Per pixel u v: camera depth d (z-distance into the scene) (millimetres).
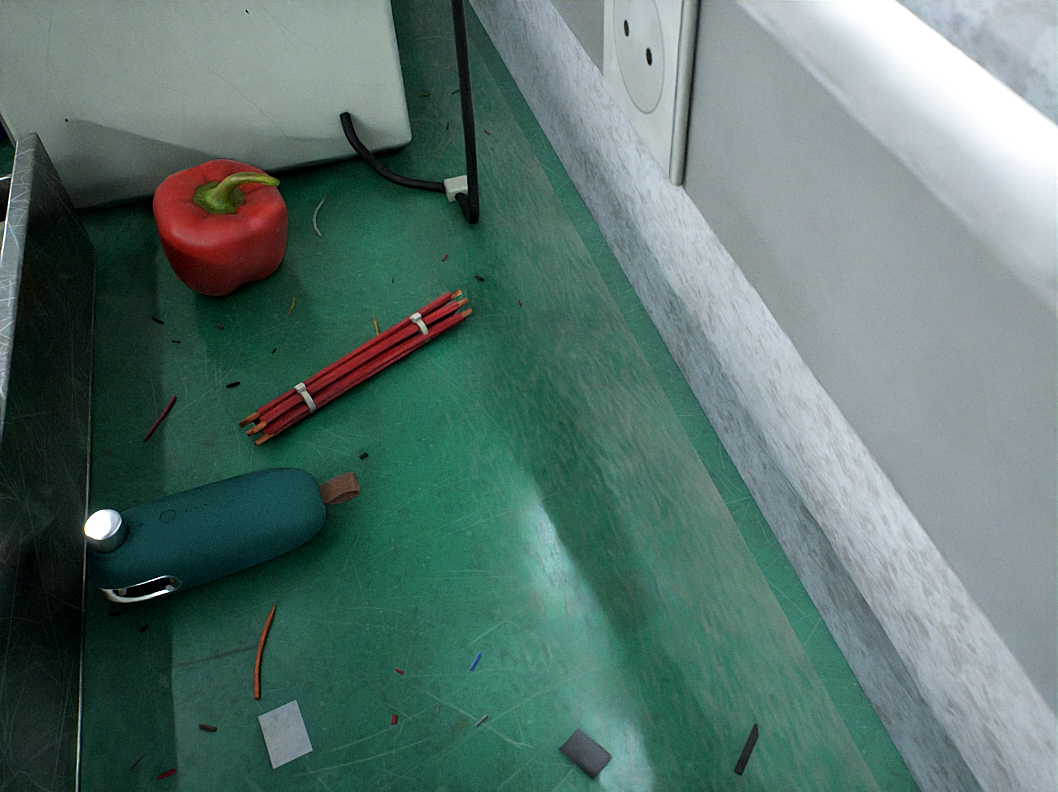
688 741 393
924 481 218
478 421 519
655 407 521
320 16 595
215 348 566
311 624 437
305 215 654
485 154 696
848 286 229
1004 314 177
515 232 632
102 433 523
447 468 497
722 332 552
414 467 498
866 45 226
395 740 398
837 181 223
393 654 425
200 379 549
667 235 602
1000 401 184
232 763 394
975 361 189
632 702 406
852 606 473
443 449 506
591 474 491
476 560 458
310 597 447
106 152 616
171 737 403
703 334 583
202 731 404
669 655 420
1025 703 350
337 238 635
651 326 565
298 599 447
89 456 508
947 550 216
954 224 185
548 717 403
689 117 299
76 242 588
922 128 201
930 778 437
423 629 433
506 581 449
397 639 430
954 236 185
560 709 405
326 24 599
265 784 388
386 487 490
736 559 453
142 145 620
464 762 391
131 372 555
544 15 756
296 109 634
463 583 449
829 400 442
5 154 721
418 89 764
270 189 577
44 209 539
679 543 460
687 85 289
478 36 822
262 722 405
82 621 439
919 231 196
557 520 472
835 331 241
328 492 460
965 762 403
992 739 378
